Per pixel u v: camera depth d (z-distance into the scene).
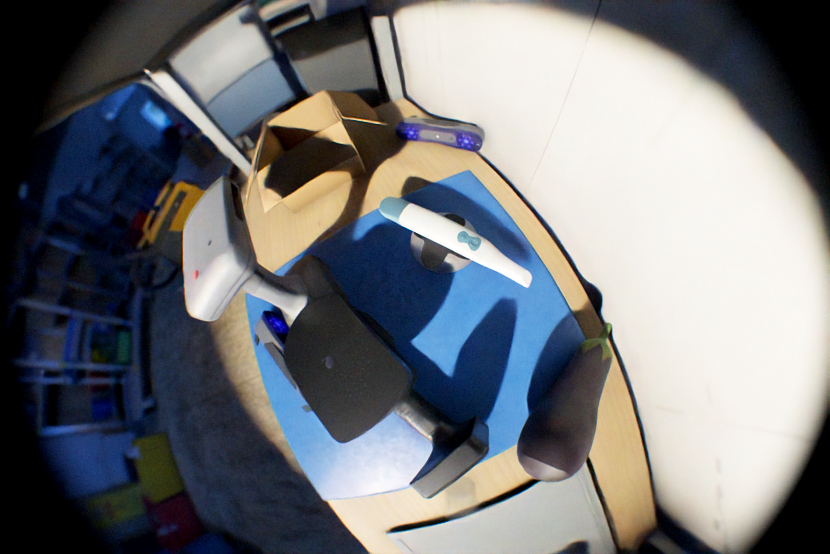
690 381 0.109
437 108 0.479
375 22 0.252
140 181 1.161
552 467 0.129
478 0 0.117
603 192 0.203
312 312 0.228
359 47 0.402
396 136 0.454
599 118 0.141
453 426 0.227
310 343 0.212
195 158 1.013
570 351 0.268
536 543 0.132
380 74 0.635
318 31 0.282
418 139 0.429
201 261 0.107
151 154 1.114
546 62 0.142
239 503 0.289
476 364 0.282
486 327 0.297
